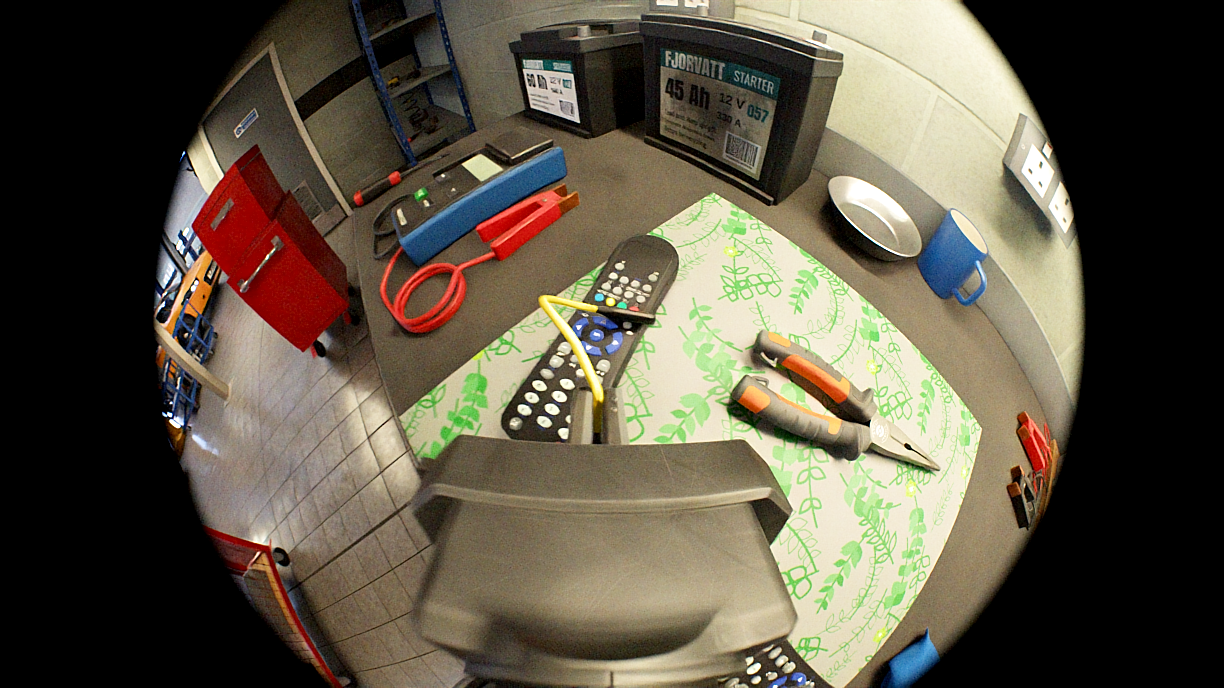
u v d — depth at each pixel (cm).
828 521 16.3
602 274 26.5
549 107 48.0
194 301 130.1
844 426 18.1
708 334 25.4
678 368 24.0
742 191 36.1
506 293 29.1
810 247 30.5
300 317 104.8
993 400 17.2
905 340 23.3
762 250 30.2
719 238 31.3
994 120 9.8
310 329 113.2
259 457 90.1
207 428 86.9
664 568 5.2
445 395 23.5
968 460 14.9
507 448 8.3
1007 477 11.1
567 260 30.8
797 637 11.3
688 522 6.4
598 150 43.1
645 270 26.5
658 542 5.9
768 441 20.3
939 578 9.4
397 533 84.6
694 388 23.0
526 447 8.4
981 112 11.2
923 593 9.4
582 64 34.7
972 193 19.3
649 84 35.6
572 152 43.3
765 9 26.6
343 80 127.5
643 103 46.3
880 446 17.2
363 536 81.0
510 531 5.9
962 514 12.2
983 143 13.6
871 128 28.5
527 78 46.2
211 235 40.1
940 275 24.5
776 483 8.2
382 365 25.4
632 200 35.5
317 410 112.6
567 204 34.0
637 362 24.4
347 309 131.6
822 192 36.5
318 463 96.6
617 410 12.9
